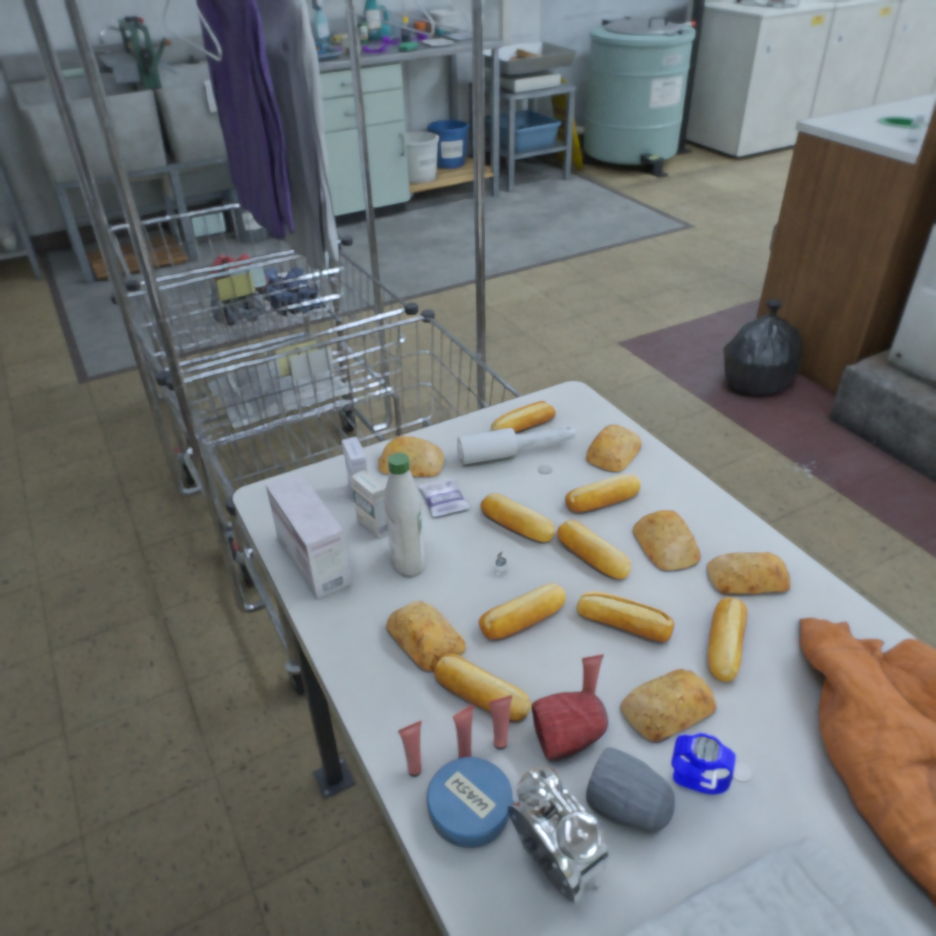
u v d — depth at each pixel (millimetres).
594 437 1507
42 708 2071
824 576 1206
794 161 3012
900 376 2828
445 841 893
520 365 3417
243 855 1752
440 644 1075
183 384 1694
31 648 2231
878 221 2785
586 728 954
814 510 2627
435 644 1073
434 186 4888
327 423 3095
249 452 2953
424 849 886
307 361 2137
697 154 5756
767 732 995
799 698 1034
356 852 1752
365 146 2240
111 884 1708
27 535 2611
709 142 5758
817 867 806
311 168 2027
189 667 2166
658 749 979
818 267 3064
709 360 3417
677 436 2977
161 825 1811
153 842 1780
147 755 1954
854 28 5477
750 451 2893
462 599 1185
